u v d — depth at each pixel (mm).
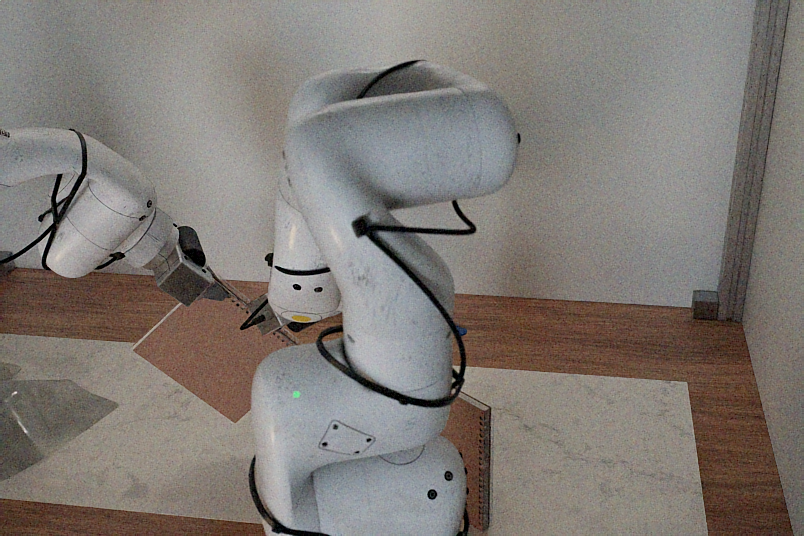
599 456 1391
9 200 1876
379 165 707
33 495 1348
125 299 1822
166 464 1399
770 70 1498
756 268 1591
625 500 1310
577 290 1766
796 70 1380
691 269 1712
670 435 1428
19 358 1652
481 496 1239
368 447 770
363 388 754
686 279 1722
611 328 1691
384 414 758
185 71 1698
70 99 1758
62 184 1140
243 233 1825
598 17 1543
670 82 1571
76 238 1077
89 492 1351
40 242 1088
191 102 1722
